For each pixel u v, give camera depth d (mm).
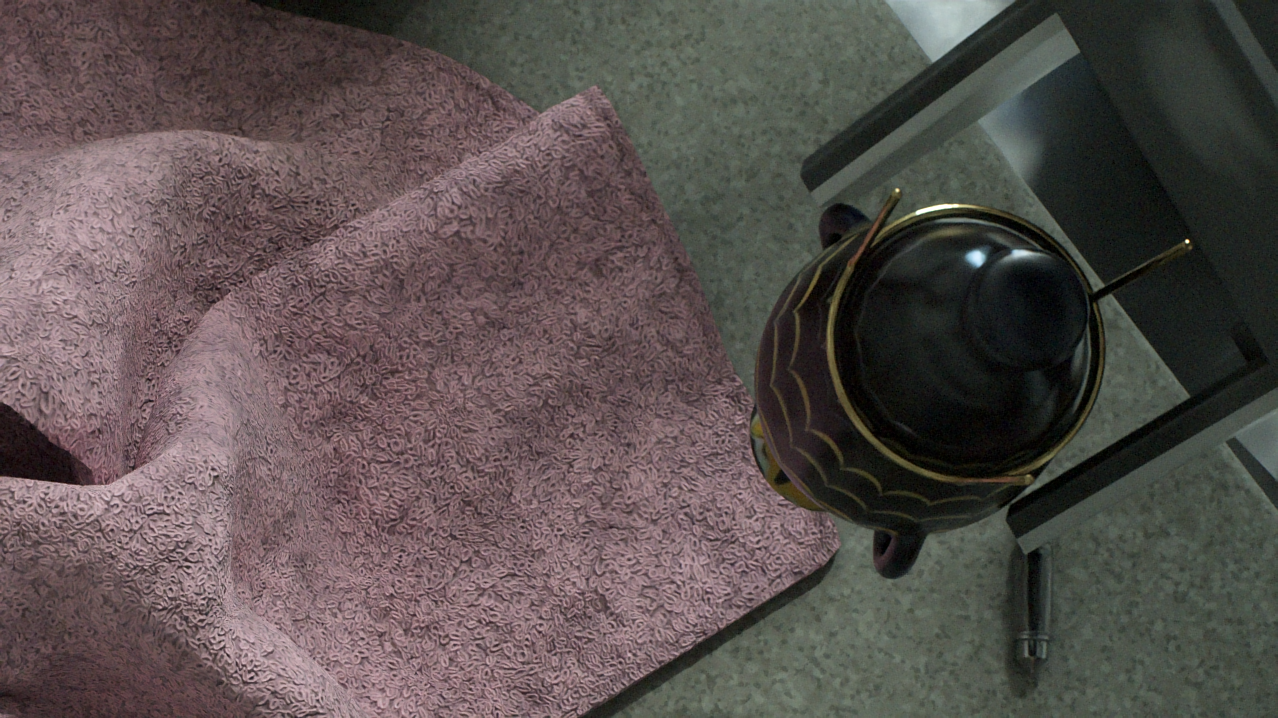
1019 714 644
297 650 602
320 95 663
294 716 595
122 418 611
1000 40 511
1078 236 1424
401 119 662
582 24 672
